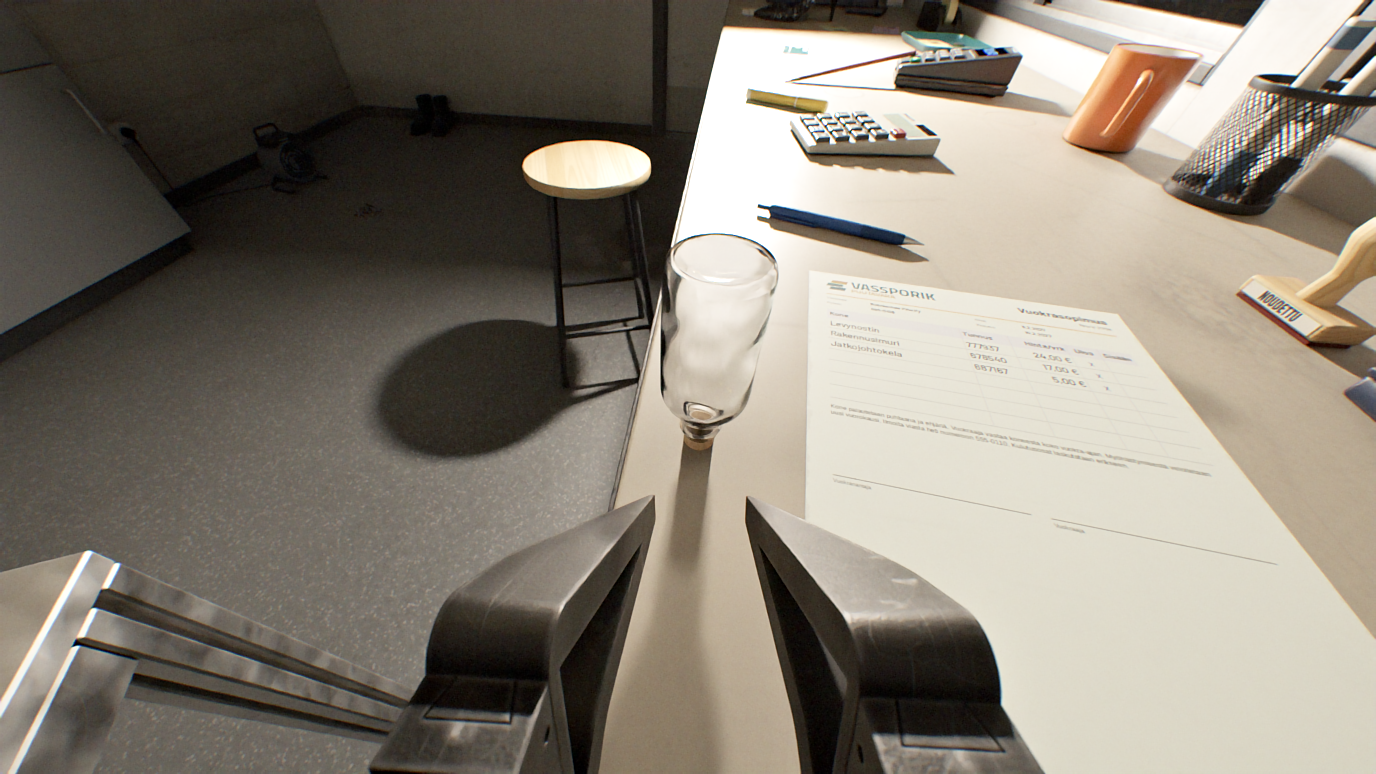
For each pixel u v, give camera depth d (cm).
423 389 143.9
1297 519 19.6
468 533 110.7
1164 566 17.9
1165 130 59.8
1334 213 42.6
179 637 25.6
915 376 25.2
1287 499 20.3
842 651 6.6
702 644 15.5
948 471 20.8
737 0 155.1
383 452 126.7
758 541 12.2
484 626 6.6
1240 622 16.5
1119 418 23.4
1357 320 27.5
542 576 7.8
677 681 14.8
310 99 292.4
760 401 23.6
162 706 85.1
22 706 18.3
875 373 25.2
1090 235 38.1
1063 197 43.6
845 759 6.7
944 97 69.5
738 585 17.0
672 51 288.6
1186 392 25.0
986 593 16.9
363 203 235.0
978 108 65.6
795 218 37.9
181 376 144.9
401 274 189.6
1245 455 22.0
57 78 147.8
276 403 138.1
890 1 155.4
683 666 15.1
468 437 131.2
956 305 30.1
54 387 140.1
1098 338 28.1
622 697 14.4
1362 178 41.0
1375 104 35.2
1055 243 36.9
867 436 22.1
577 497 118.5
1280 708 14.6
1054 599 16.9
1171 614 16.6
